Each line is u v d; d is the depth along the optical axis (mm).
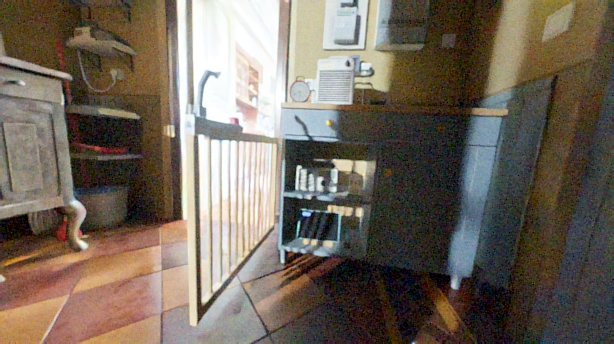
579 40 613
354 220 1386
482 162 878
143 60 1493
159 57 1469
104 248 1157
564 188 629
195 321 656
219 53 1910
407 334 736
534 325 696
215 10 1793
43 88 931
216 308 796
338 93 1015
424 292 963
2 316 705
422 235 966
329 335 713
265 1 3176
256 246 1116
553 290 672
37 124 925
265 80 5171
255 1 3160
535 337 700
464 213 924
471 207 909
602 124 581
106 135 1628
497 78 934
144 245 1214
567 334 624
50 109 959
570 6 636
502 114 834
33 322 691
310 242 1142
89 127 1617
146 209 1644
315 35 1292
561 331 639
